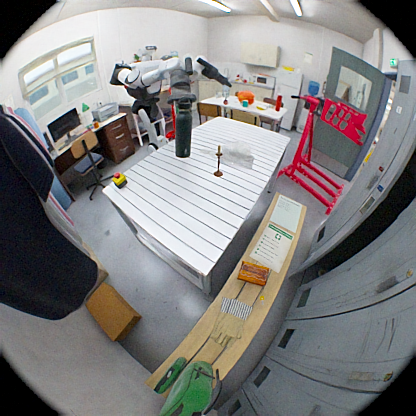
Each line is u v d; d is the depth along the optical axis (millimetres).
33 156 163
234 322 625
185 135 590
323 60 1695
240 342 572
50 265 268
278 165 1500
